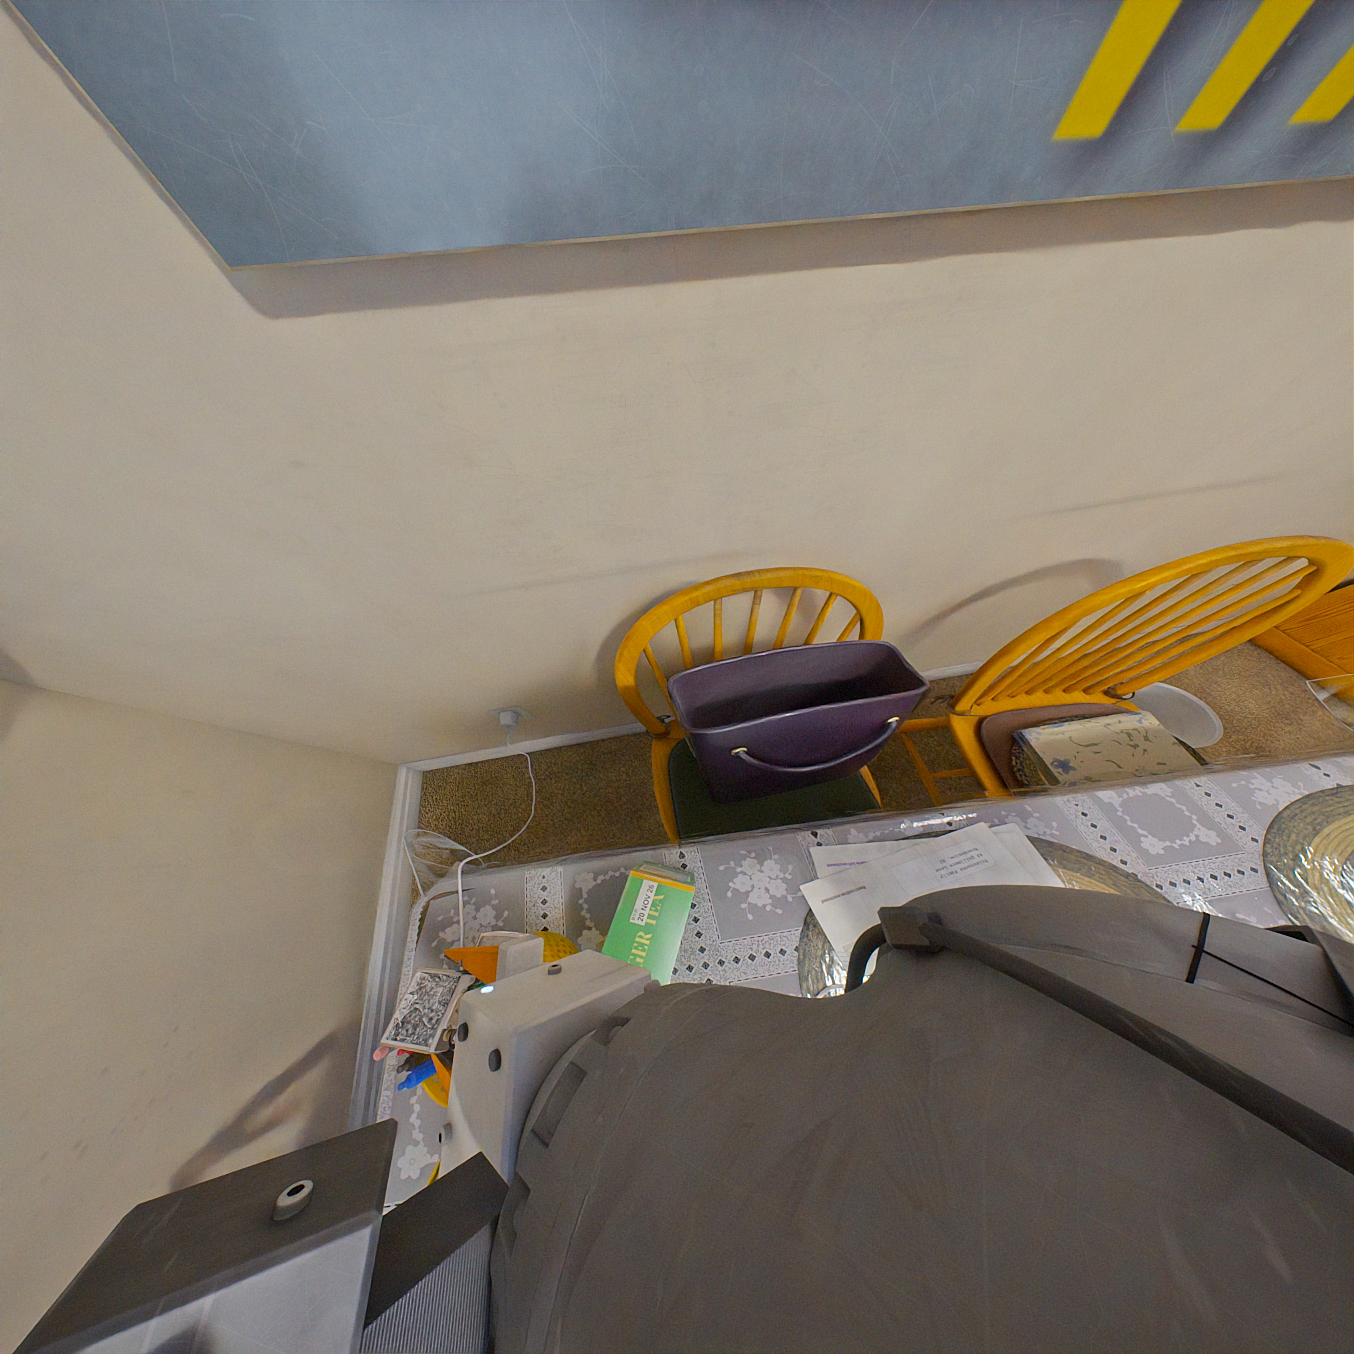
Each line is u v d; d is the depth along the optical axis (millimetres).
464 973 235
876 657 605
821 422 382
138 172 189
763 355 316
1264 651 1436
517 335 275
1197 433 493
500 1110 121
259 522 370
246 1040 646
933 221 259
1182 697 1085
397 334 262
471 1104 131
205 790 691
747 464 411
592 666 803
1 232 197
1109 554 764
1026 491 538
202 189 180
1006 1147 53
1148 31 188
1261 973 71
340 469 338
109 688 569
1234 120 221
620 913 347
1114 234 284
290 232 196
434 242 208
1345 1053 59
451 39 158
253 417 291
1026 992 73
